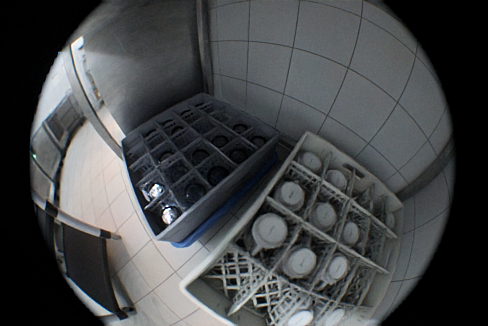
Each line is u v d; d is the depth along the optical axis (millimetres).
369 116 272
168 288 317
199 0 234
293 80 398
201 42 445
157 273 352
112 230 419
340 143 421
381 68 146
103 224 420
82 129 1109
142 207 266
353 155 402
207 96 595
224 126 469
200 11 291
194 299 116
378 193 262
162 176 356
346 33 152
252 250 219
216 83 676
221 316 100
